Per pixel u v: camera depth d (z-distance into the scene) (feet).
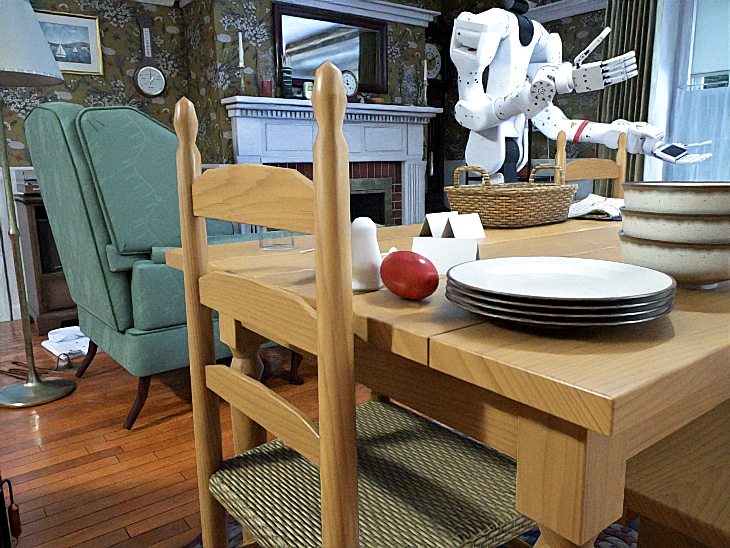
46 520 4.871
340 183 1.655
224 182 2.230
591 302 1.605
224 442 6.178
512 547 2.818
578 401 1.260
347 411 1.780
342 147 1.644
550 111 7.450
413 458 2.832
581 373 1.330
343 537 1.846
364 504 2.459
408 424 3.198
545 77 5.765
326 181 1.647
